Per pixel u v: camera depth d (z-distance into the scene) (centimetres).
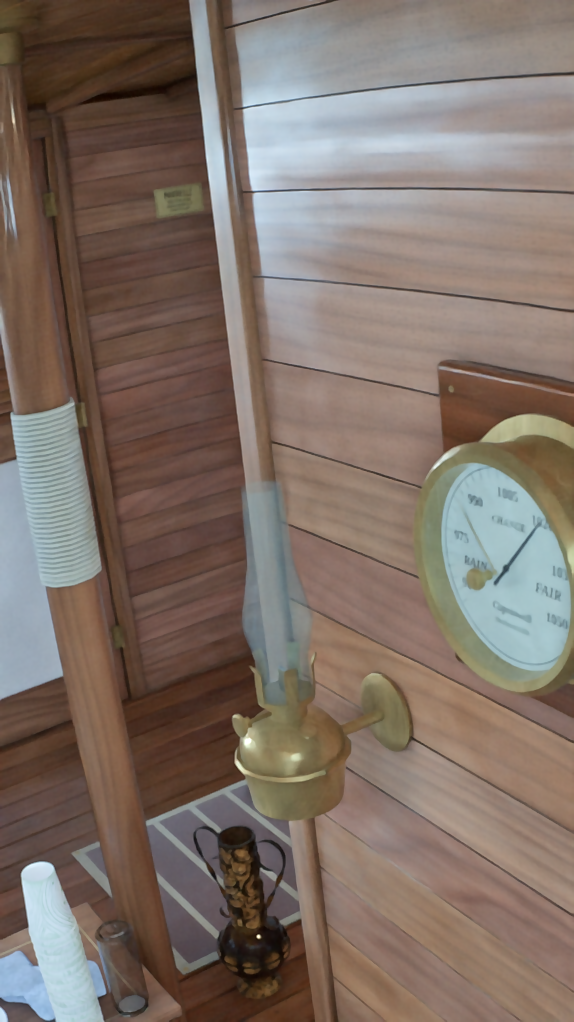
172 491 394.7
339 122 91.7
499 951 118.0
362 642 119.8
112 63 265.3
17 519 367.8
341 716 128.9
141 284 359.3
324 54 89.5
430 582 91.8
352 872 139.7
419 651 111.7
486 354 88.6
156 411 380.0
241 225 109.7
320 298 104.3
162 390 378.3
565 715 96.6
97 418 368.1
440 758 115.1
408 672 114.6
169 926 300.1
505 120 76.3
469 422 90.5
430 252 89.2
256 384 117.8
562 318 80.3
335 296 102.2
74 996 190.7
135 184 344.0
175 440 388.1
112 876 223.2
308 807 113.1
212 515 407.0
